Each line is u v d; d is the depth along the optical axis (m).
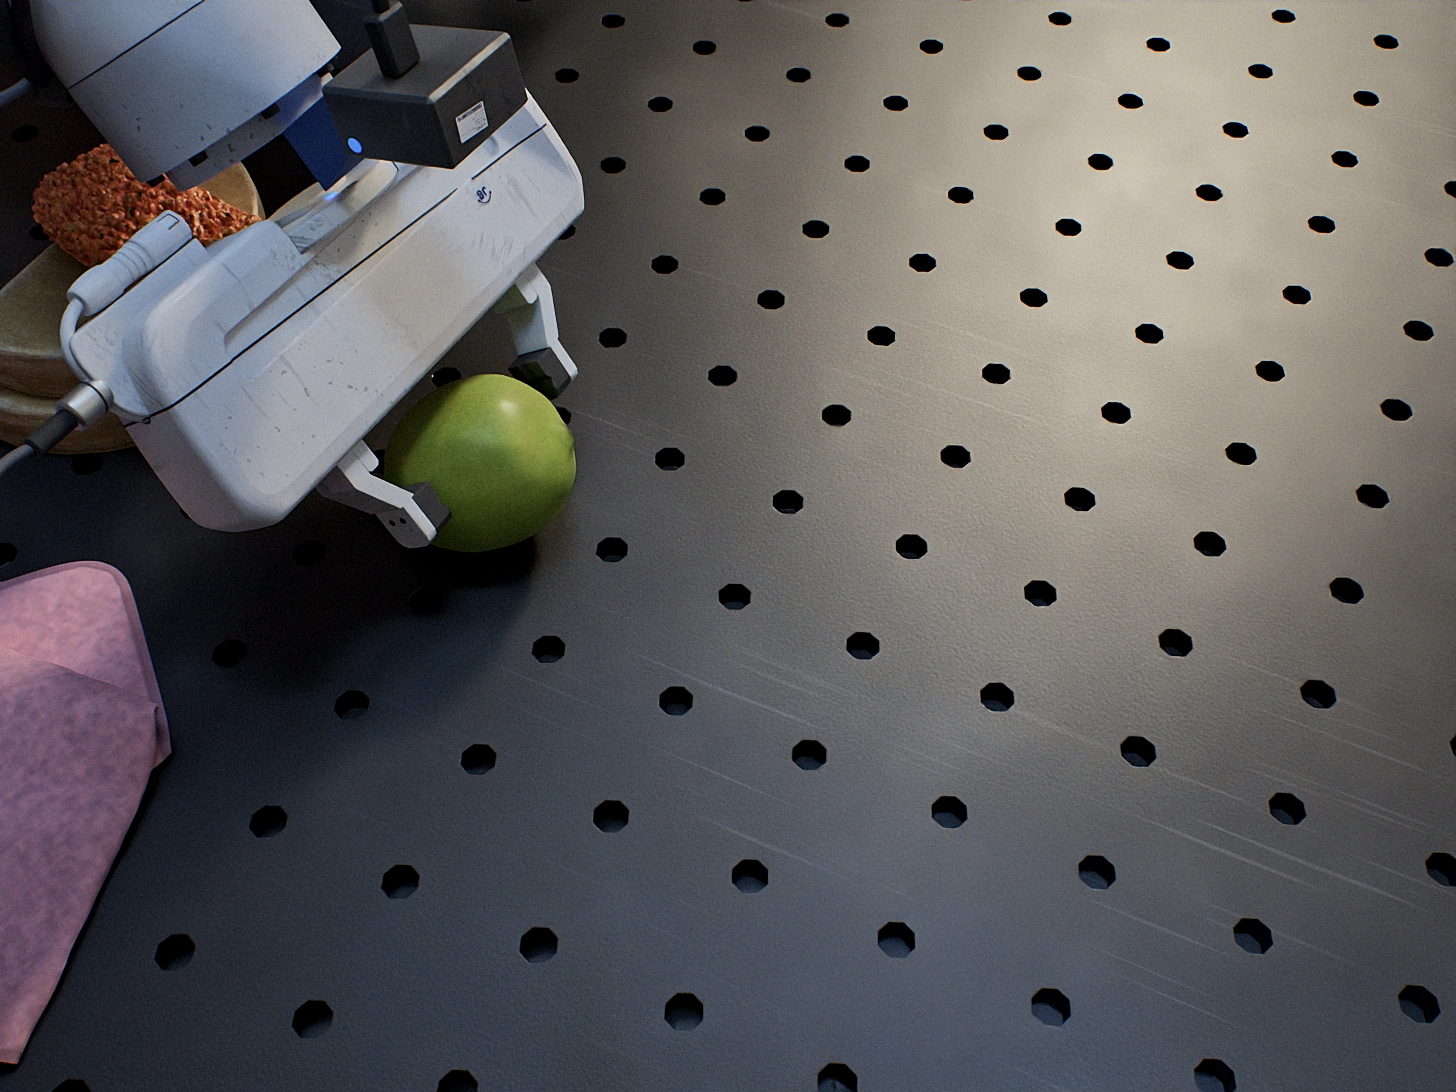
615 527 0.604
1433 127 0.756
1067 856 0.521
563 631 0.574
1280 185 0.729
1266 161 0.740
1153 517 0.609
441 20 0.801
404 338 0.526
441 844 0.522
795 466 0.623
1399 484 0.621
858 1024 0.486
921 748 0.546
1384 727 0.553
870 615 0.580
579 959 0.498
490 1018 0.486
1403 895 0.515
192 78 0.465
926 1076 0.477
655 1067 0.477
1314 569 0.595
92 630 0.571
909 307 0.679
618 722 0.551
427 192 0.542
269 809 0.532
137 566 0.590
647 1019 0.486
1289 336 0.670
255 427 0.482
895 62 0.784
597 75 0.775
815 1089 0.474
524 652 0.568
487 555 0.595
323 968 0.496
